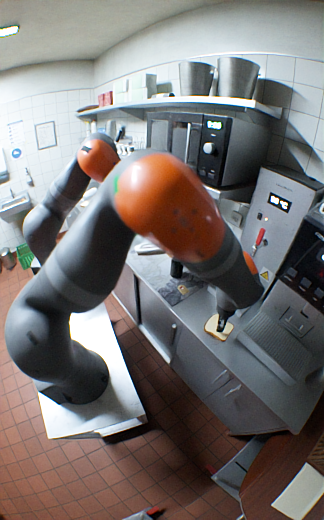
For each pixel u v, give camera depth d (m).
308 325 0.621
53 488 0.652
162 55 0.860
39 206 0.728
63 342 0.382
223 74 0.530
